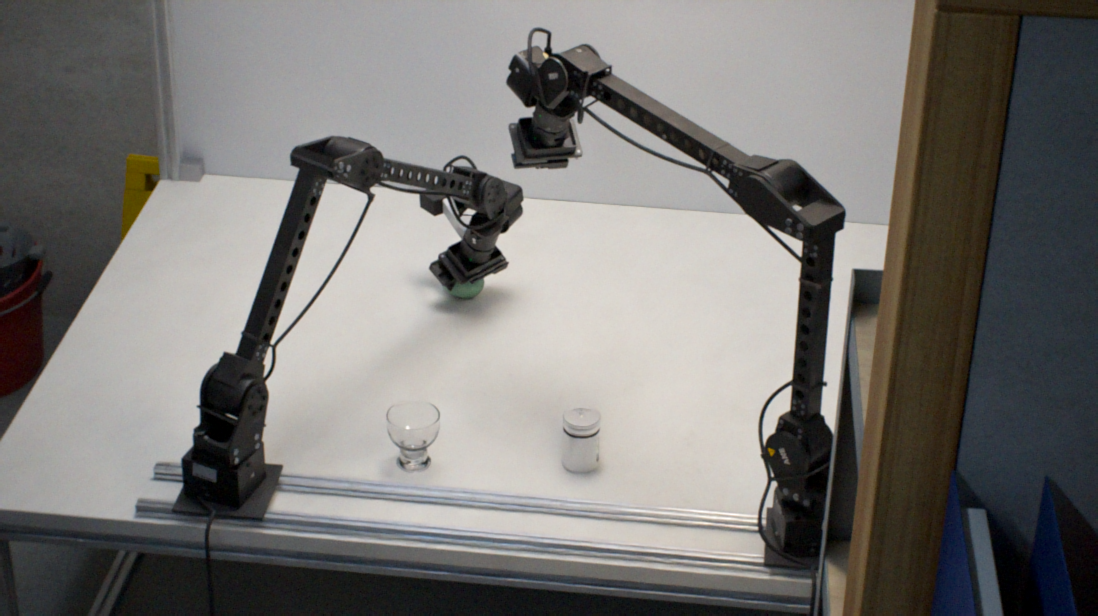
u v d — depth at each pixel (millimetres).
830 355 3565
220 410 3095
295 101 3992
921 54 1513
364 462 3263
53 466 3236
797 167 2870
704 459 3290
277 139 4039
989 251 1544
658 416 3392
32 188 4930
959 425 1620
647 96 3011
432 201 3623
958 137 1494
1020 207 1523
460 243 3639
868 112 3862
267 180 4079
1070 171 1505
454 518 3142
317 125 4013
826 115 3875
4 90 4803
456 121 3973
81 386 3432
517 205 3602
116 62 4743
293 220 3086
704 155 2955
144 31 4698
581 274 3787
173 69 3971
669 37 3833
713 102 3889
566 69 3052
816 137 3900
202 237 3876
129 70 4751
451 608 4174
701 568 3050
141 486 3195
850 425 2332
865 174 3927
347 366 3502
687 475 3251
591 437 3220
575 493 3204
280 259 3085
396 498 3177
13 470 3224
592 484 3225
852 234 3939
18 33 4726
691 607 4193
